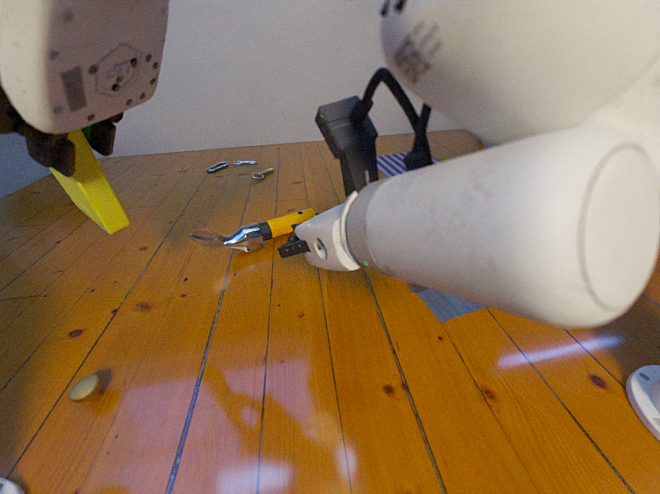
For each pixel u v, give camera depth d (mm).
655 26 80
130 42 160
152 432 286
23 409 312
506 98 95
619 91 91
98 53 147
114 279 493
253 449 270
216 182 860
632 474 242
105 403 313
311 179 846
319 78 1073
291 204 710
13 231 656
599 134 80
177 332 391
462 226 98
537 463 251
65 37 127
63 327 407
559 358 334
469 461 255
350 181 200
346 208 199
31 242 611
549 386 307
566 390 303
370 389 313
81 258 552
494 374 321
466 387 310
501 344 353
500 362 333
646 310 386
